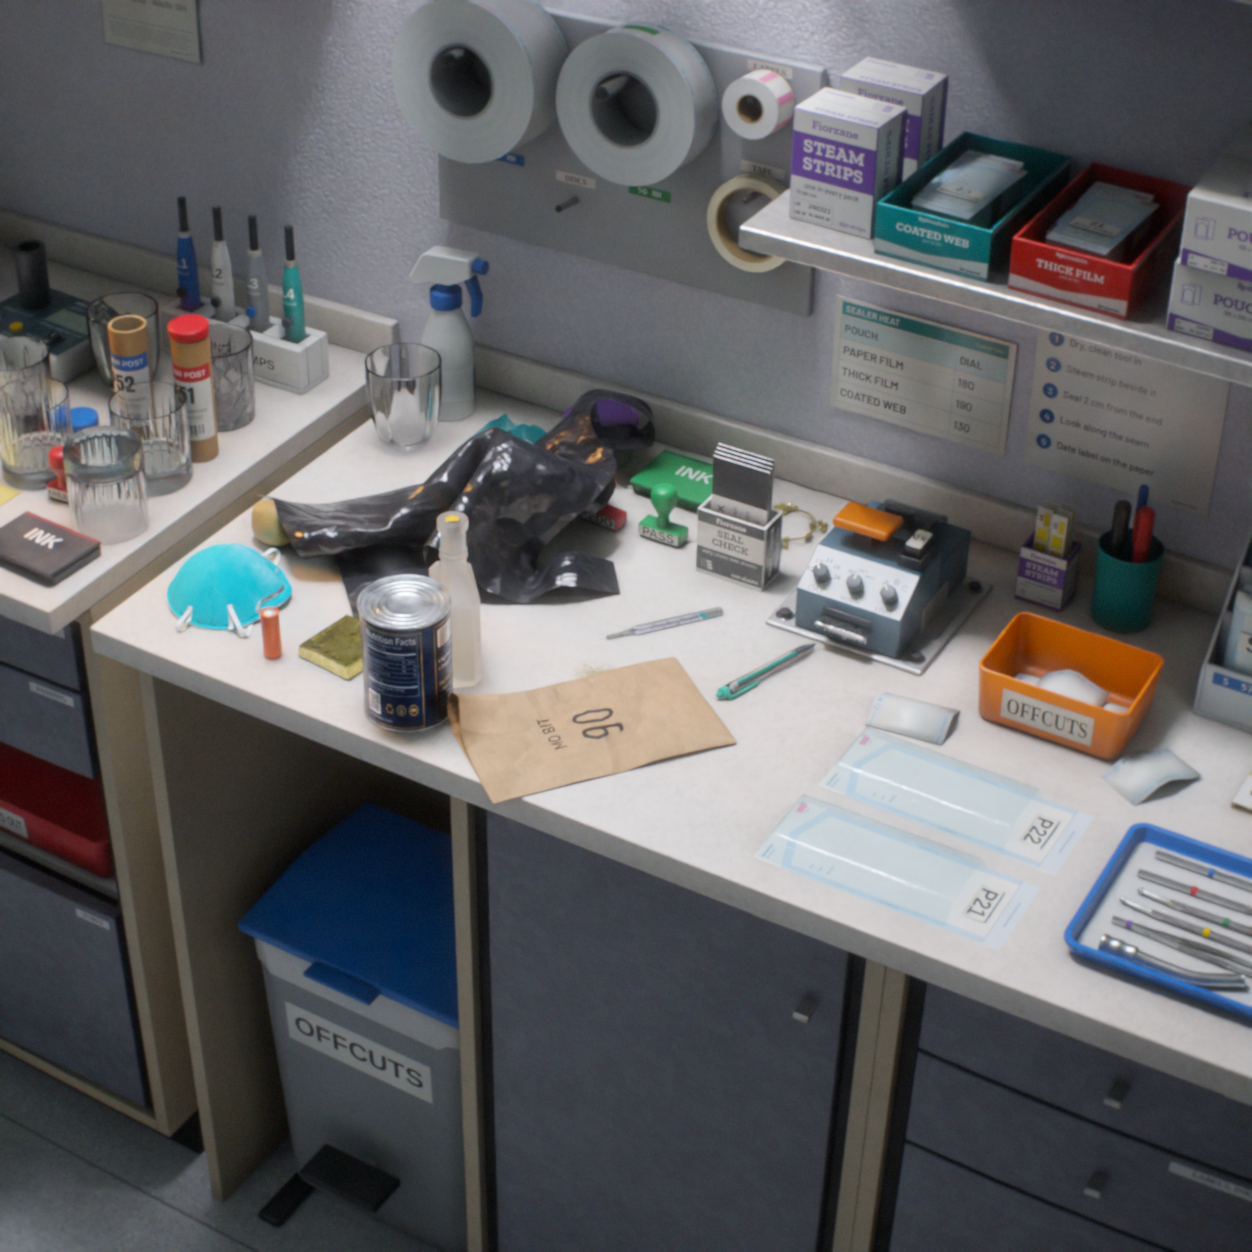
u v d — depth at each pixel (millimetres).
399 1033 2551
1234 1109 1882
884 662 2232
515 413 2631
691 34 2313
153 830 2584
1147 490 2226
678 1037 2206
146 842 2579
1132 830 2001
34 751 2549
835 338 2401
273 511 2374
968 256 2018
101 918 2648
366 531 2319
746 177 2326
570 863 2166
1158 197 2105
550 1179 2434
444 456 2553
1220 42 2020
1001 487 2386
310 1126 2756
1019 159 2163
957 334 2320
